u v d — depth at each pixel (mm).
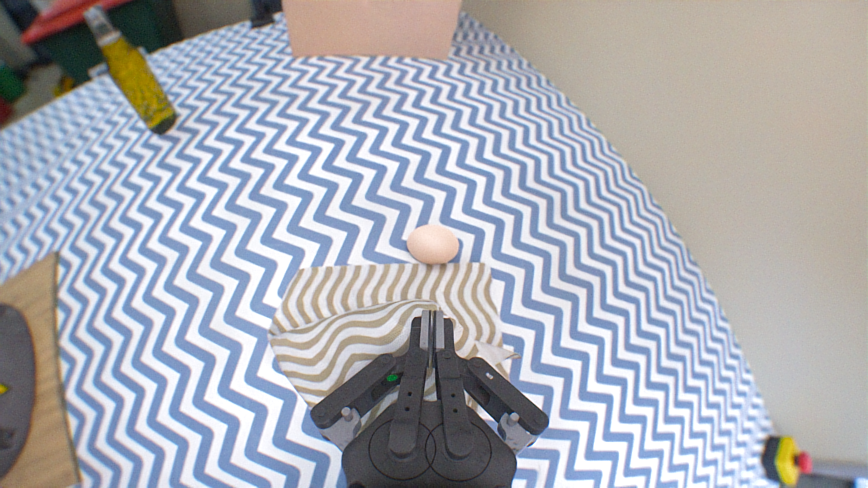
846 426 175
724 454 269
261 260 279
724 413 301
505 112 467
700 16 250
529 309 318
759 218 293
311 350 223
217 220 284
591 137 498
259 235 289
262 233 291
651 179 457
